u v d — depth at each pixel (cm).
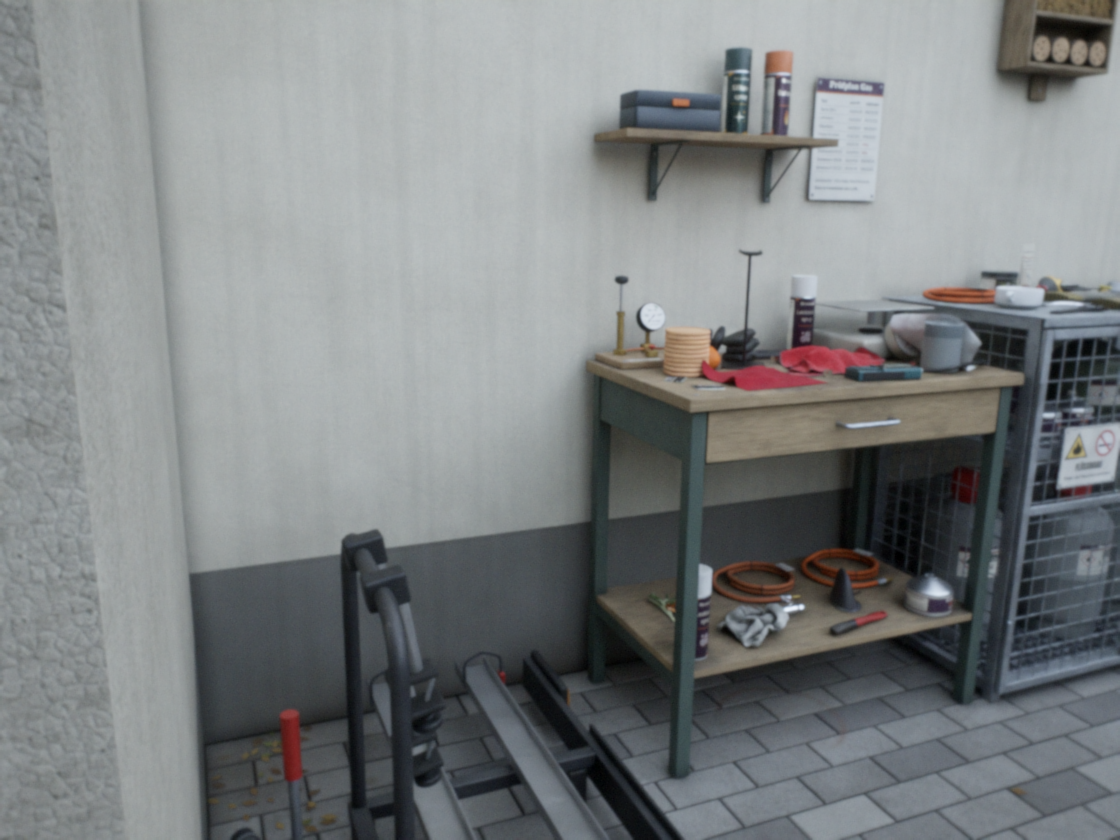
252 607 204.3
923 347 208.1
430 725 134.6
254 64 180.8
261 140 184.3
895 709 225.6
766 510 254.9
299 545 205.4
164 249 181.7
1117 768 202.2
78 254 37.0
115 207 61.3
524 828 180.2
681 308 230.4
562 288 216.6
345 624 157.2
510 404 217.9
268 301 191.5
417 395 208.5
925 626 216.5
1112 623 263.1
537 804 164.5
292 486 201.9
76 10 44.9
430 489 214.7
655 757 204.1
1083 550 228.9
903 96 242.6
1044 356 207.2
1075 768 202.2
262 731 211.6
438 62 194.4
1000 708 226.1
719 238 230.2
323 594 210.1
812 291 228.2
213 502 196.1
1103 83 269.1
